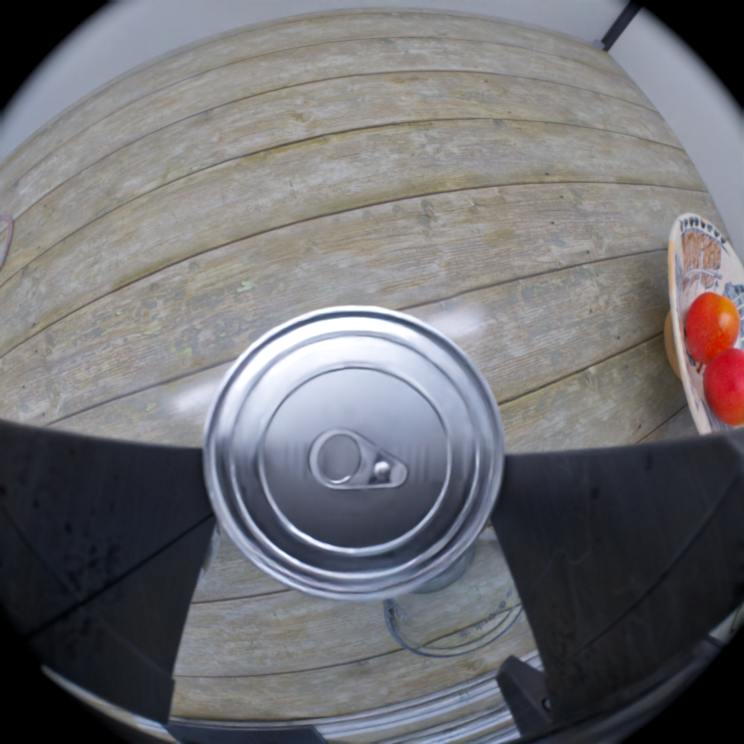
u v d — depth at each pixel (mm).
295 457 89
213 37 290
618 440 273
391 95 293
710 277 257
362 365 93
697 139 317
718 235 235
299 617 230
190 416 241
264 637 224
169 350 245
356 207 272
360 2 306
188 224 258
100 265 246
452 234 277
